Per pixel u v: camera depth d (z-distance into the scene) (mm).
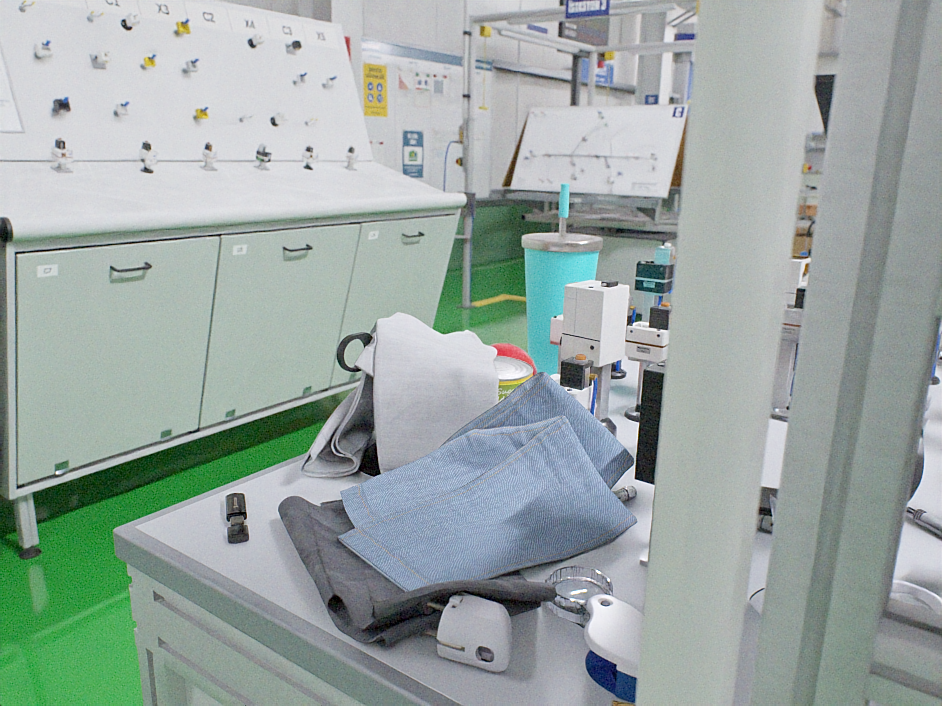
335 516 588
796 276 1130
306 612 479
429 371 639
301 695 481
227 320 2443
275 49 3078
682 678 249
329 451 707
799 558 288
